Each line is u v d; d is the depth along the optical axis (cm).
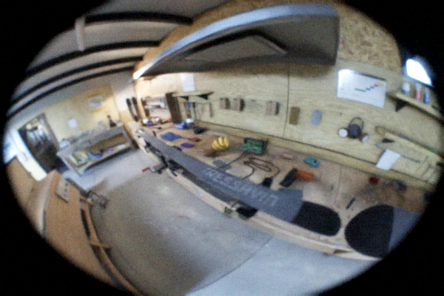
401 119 24.4
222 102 103.2
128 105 207.4
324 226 21.6
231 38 39.1
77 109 165.2
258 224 89.6
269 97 79.7
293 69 56.6
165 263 51.3
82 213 71.5
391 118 30.0
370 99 35.7
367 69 26.6
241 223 104.8
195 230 97.6
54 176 58.2
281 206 32.3
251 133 106.9
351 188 45.0
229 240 85.0
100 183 157.5
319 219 24.2
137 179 175.7
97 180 164.1
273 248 69.2
